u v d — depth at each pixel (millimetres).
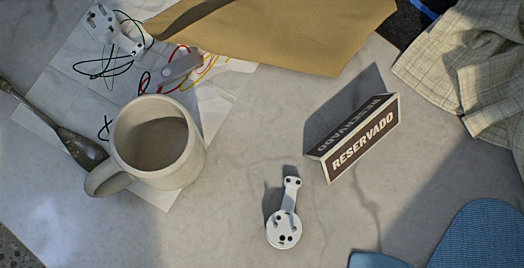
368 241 555
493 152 581
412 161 577
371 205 564
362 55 609
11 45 609
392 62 607
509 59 575
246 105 592
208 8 621
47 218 558
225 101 593
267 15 603
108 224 557
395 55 609
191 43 591
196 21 578
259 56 588
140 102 501
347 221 560
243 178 571
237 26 589
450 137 585
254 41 587
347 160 561
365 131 546
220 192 567
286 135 584
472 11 596
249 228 557
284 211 535
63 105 590
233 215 561
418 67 601
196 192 567
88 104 591
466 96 578
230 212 561
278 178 571
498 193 569
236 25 589
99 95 594
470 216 559
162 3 624
